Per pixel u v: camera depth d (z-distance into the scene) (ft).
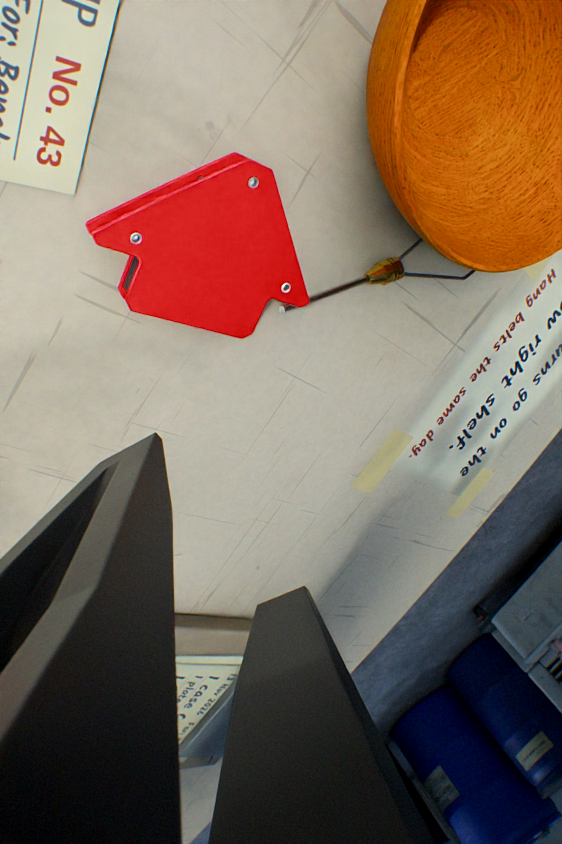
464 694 10.638
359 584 1.258
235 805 0.275
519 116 0.704
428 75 0.636
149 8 0.494
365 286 0.804
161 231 0.580
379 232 0.764
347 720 0.276
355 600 1.291
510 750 9.702
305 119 0.627
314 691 0.293
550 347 1.107
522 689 9.898
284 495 0.969
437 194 0.686
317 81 0.608
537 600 8.804
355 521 1.112
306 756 0.275
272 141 0.624
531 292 0.985
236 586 1.048
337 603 1.259
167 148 0.576
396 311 0.859
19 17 0.449
